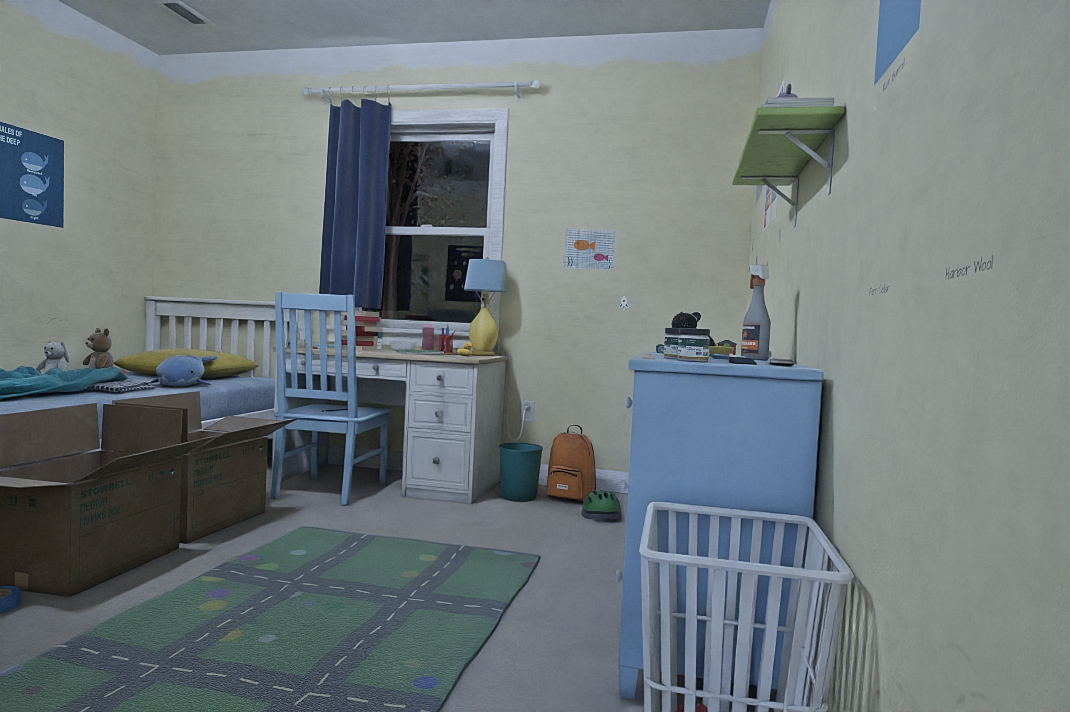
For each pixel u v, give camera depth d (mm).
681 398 1521
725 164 3455
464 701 1531
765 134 1634
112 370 2986
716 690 1155
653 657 1406
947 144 874
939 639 810
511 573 2308
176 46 4002
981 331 744
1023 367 649
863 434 1185
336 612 1947
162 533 2339
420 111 3781
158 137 4166
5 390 2481
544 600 2122
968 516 750
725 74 3442
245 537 2583
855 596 1177
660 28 3460
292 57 3957
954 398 806
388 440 3897
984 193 757
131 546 2201
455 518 2971
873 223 1198
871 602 1084
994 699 669
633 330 3579
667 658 1167
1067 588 558
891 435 1032
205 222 4113
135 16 3619
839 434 1357
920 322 935
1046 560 591
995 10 755
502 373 3655
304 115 3951
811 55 1939
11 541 2006
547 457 3699
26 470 2182
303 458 3696
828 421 1461
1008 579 655
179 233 4154
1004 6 733
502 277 3539
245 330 4076
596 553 2594
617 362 3602
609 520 3057
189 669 1597
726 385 1500
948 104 878
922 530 884
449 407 3229
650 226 3545
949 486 806
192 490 2491
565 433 3382
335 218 3759
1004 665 653
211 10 3503
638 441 1545
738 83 3430
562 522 2989
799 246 1957
